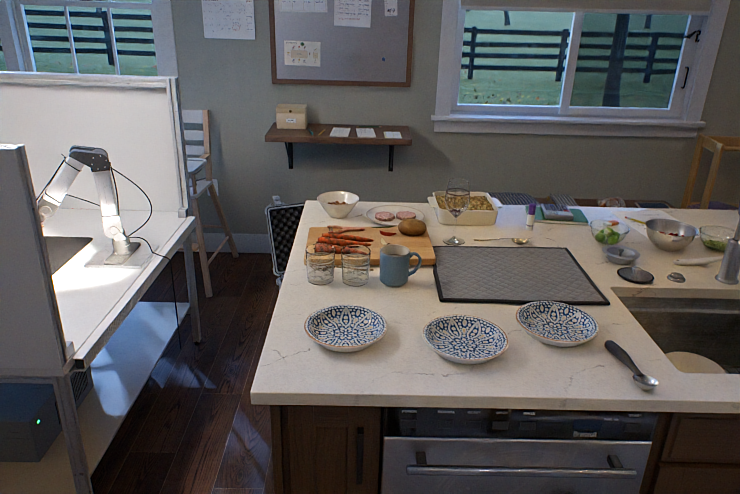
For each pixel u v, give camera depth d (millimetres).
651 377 1280
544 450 1333
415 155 3852
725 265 1750
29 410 1944
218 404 2604
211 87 3670
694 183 3842
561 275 1765
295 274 1733
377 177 3908
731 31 3575
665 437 1334
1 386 2055
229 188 3928
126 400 2258
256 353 2973
